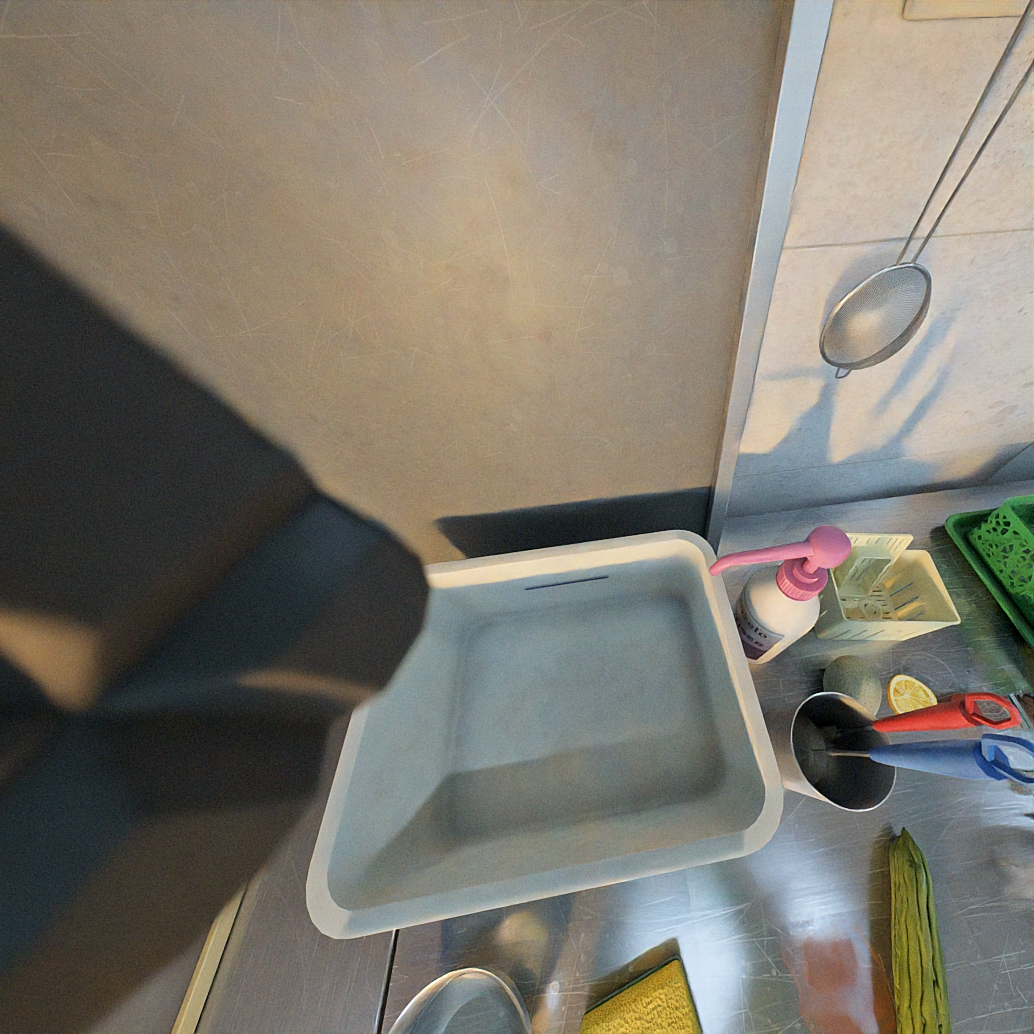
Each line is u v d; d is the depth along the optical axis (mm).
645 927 317
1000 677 425
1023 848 341
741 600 355
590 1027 268
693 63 175
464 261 223
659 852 233
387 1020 290
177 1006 285
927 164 241
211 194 187
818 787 353
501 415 309
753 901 324
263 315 230
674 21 165
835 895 326
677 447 363
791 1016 288
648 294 251
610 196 208
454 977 287
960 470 575
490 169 193
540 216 211
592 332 266
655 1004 272
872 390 405
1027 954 304
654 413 328
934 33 194
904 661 437
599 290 245
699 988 297
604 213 214
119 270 205
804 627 320
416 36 159
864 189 248
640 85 178
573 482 382
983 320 348
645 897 327
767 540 537
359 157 184
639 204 213
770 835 236
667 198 213
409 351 259
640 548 370
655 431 344
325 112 171
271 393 269
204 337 235
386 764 292
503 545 449
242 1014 294
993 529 527
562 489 387
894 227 270
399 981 302
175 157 176
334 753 395
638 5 160
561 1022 288
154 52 153
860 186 246
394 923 217
